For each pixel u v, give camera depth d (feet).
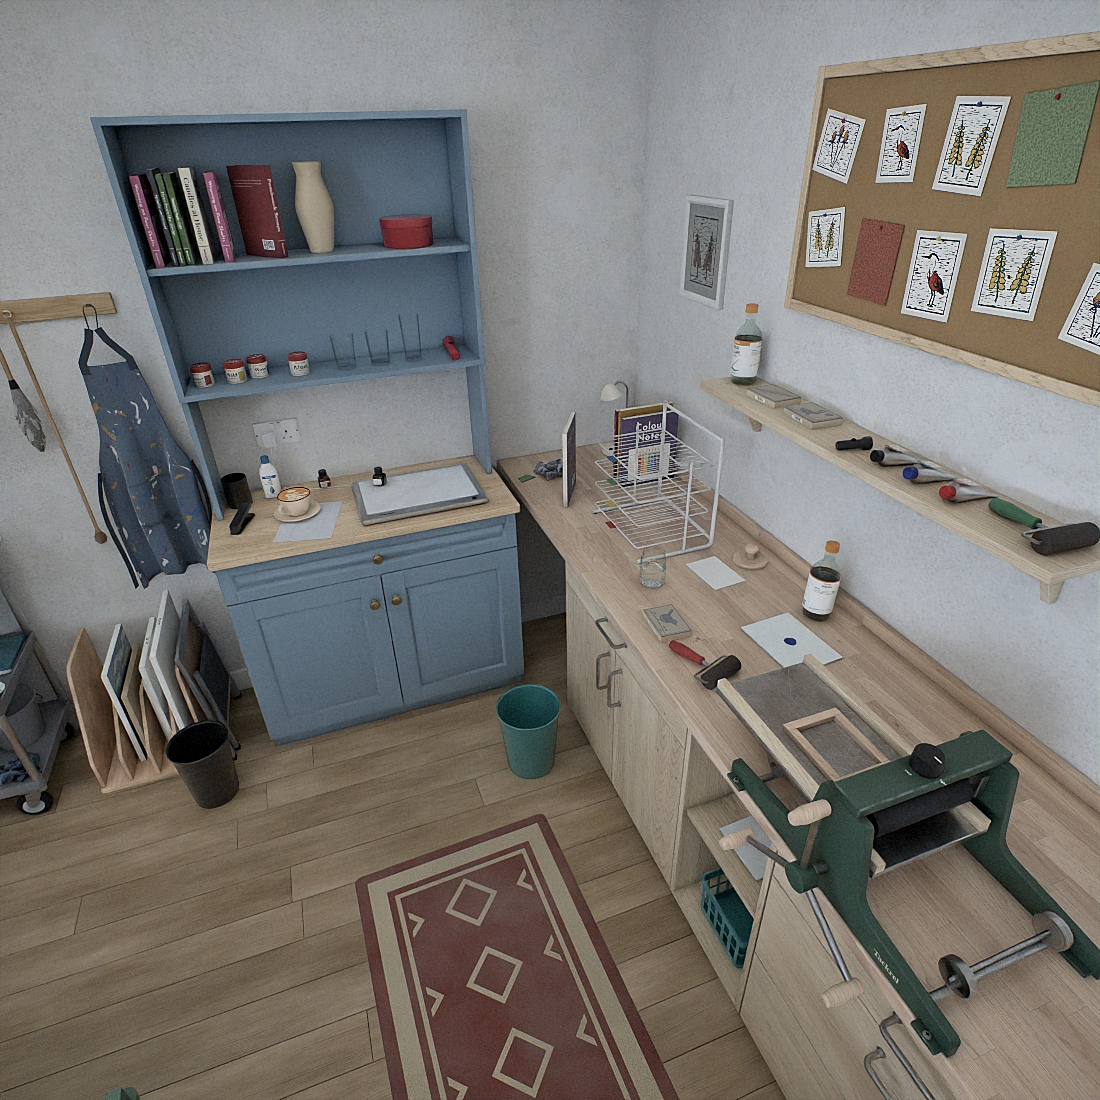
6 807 7.759
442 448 8.668
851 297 5.294
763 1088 5.318
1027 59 3.775
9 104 5.826
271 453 7.891
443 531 7.546
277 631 7.445
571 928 6.400
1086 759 4.294
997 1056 3.149
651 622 5.864
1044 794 4.354
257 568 7.014
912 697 5.112
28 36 5.670
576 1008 5.818
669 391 8.342
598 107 7.392
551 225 7.815
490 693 9.127
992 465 4.500
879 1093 3.906
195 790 7.476
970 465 4.653
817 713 4.490
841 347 5.548
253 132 6.434
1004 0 3.863
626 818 7.425
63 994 6.038
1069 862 3.955
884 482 4.658
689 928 6.391
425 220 6.800
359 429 8.190
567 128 7.387
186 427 7.526
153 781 7.987
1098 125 3.520
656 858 6.631
